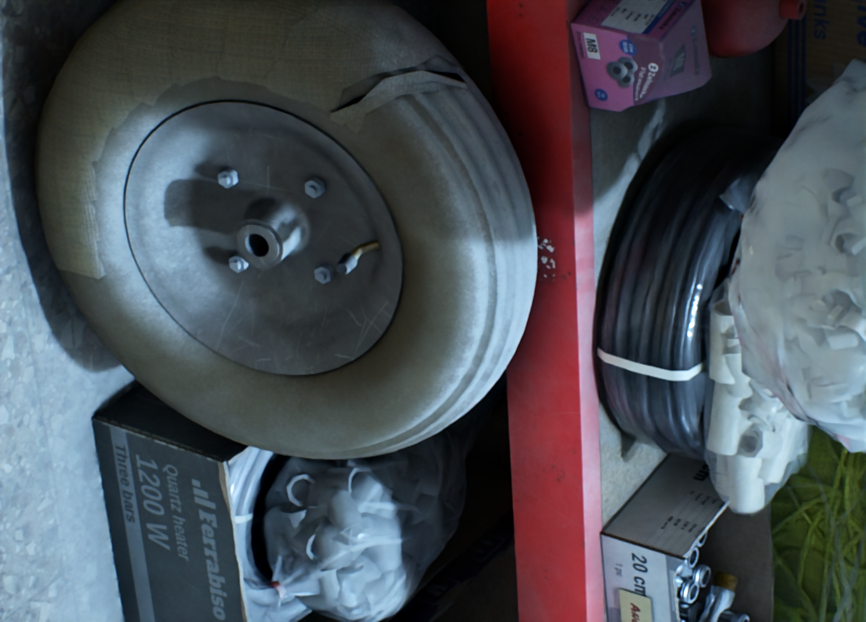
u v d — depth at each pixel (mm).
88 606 2044
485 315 1717
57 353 1929
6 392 1885
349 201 1755
